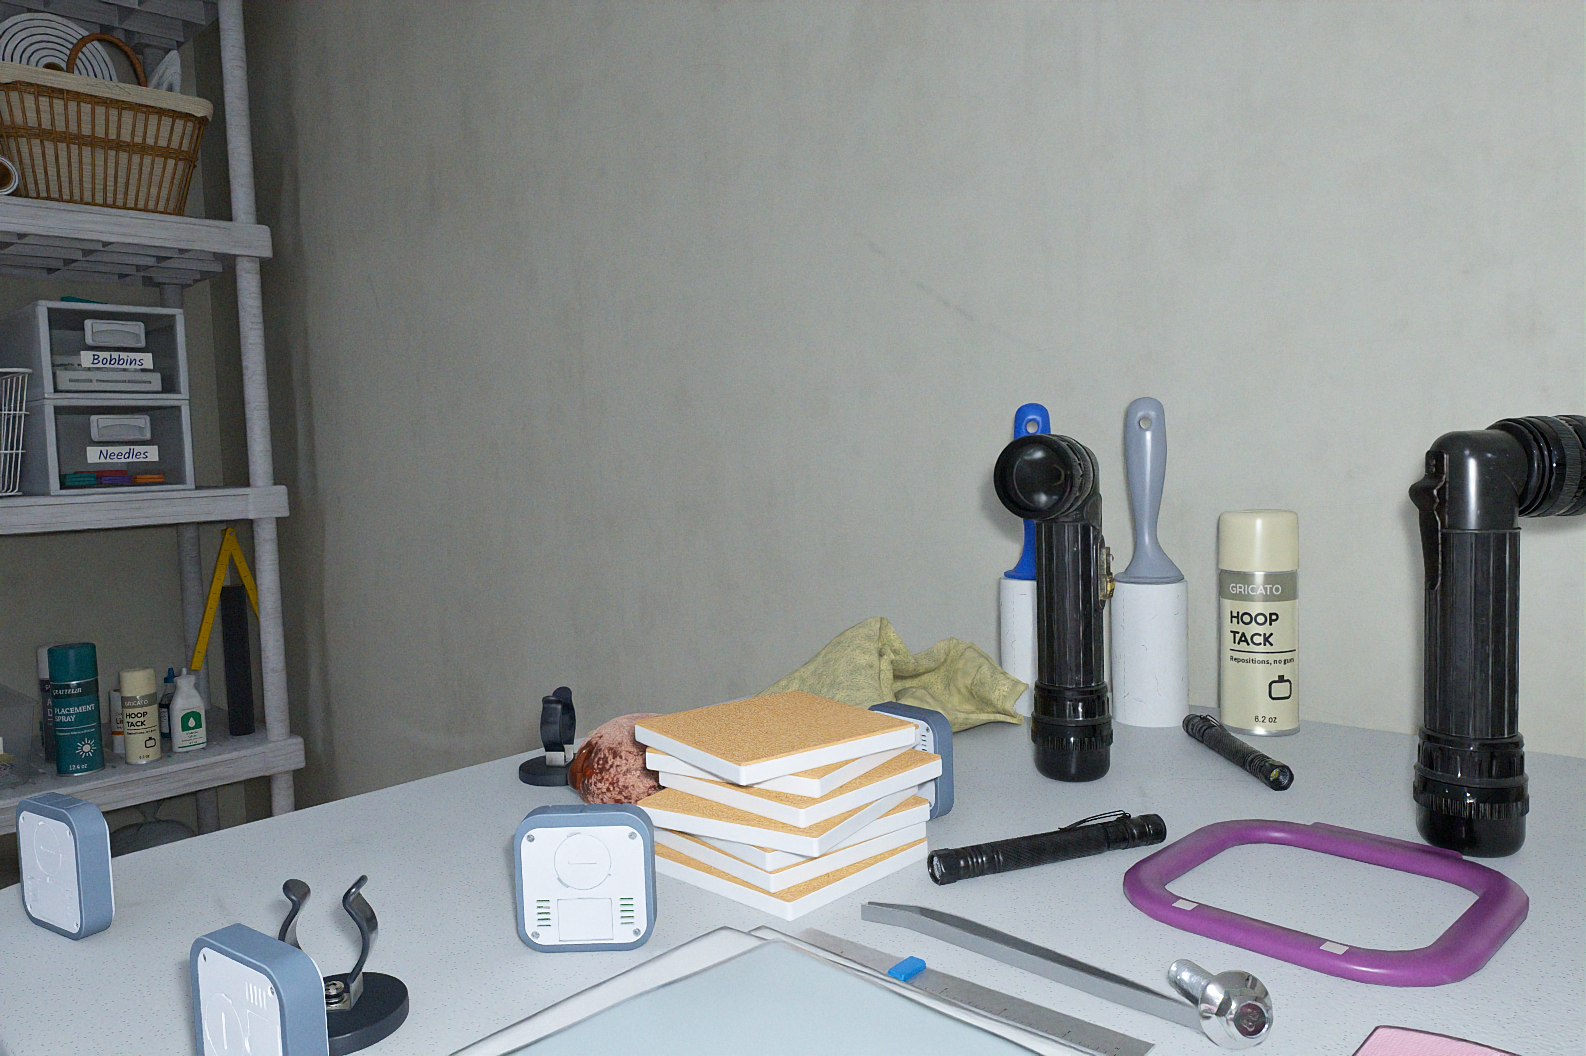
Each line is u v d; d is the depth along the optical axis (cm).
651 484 134.8
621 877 46.1
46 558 207.1
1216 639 88.3
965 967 43.9
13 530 162.8
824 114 112.0
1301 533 83.2
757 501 122.5
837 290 112.5
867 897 51.0
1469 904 48.0
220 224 182.0
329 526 196.5
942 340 104.1
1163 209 88.7
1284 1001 40.4
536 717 155.7
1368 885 50.4
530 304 149.5
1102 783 66.5
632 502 137.6
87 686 174.5
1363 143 78.4
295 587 208.3
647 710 138.5
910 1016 38.2
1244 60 83.6
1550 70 70.7
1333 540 81.7
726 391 124.6
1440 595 53.3
